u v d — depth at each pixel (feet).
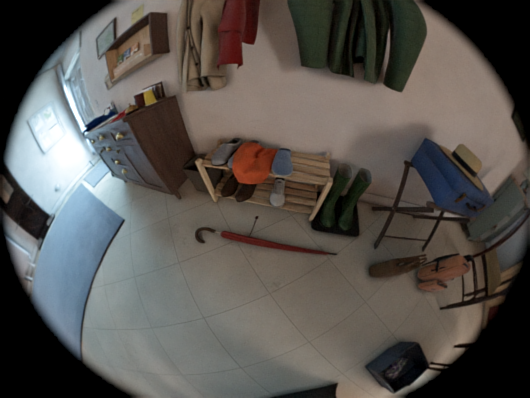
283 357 1.167
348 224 2.824
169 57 1.446
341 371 0.714
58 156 2.472
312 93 1.854
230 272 2.359
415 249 2.361
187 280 2.169
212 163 2.380
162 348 0.970
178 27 0.640
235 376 0.779
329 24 0.623
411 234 2.666
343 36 0.716
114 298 1.447
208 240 2.791
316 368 0.895
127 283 1.830
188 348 1.139
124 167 2.718
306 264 2.466
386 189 2.949
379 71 1.060
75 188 3.932
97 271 1.746
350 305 1.806
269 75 1.747
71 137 3.069
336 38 0.781
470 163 0.736
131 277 1.959
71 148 3.339
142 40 0.839
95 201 3.329
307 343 1.361
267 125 2.567
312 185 3.519
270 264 2.486
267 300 2.008
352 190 2.711
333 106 1.934
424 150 1.501
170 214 3.192
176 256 2.487
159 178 2.589
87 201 3.302
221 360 1.055
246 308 1.893
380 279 2.064
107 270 1.878
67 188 3.572
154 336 1.136
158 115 2.001
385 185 2.869
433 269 1.458
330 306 1.853
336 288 2.088
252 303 1.964
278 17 0.806
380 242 2.646
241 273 2.355
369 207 3.334
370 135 2.111
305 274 2.331
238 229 2.989
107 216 2.944
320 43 0.881
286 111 2.243
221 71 1.520
